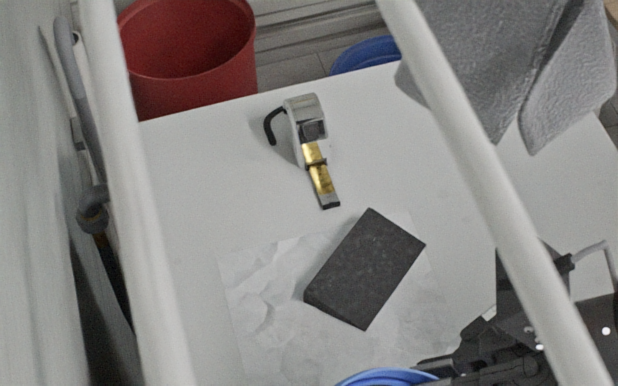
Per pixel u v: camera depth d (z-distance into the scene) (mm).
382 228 1106
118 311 1697
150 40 2275
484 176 300
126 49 2211
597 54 548
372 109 1244
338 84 1276
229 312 1073
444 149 1195
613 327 724
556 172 1160
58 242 1190
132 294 285
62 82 1700
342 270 1072
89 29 358
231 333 1056
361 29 2560
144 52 2278
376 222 1108
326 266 1071
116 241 2017
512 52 515
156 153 1225
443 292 1068
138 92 2112
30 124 1192
